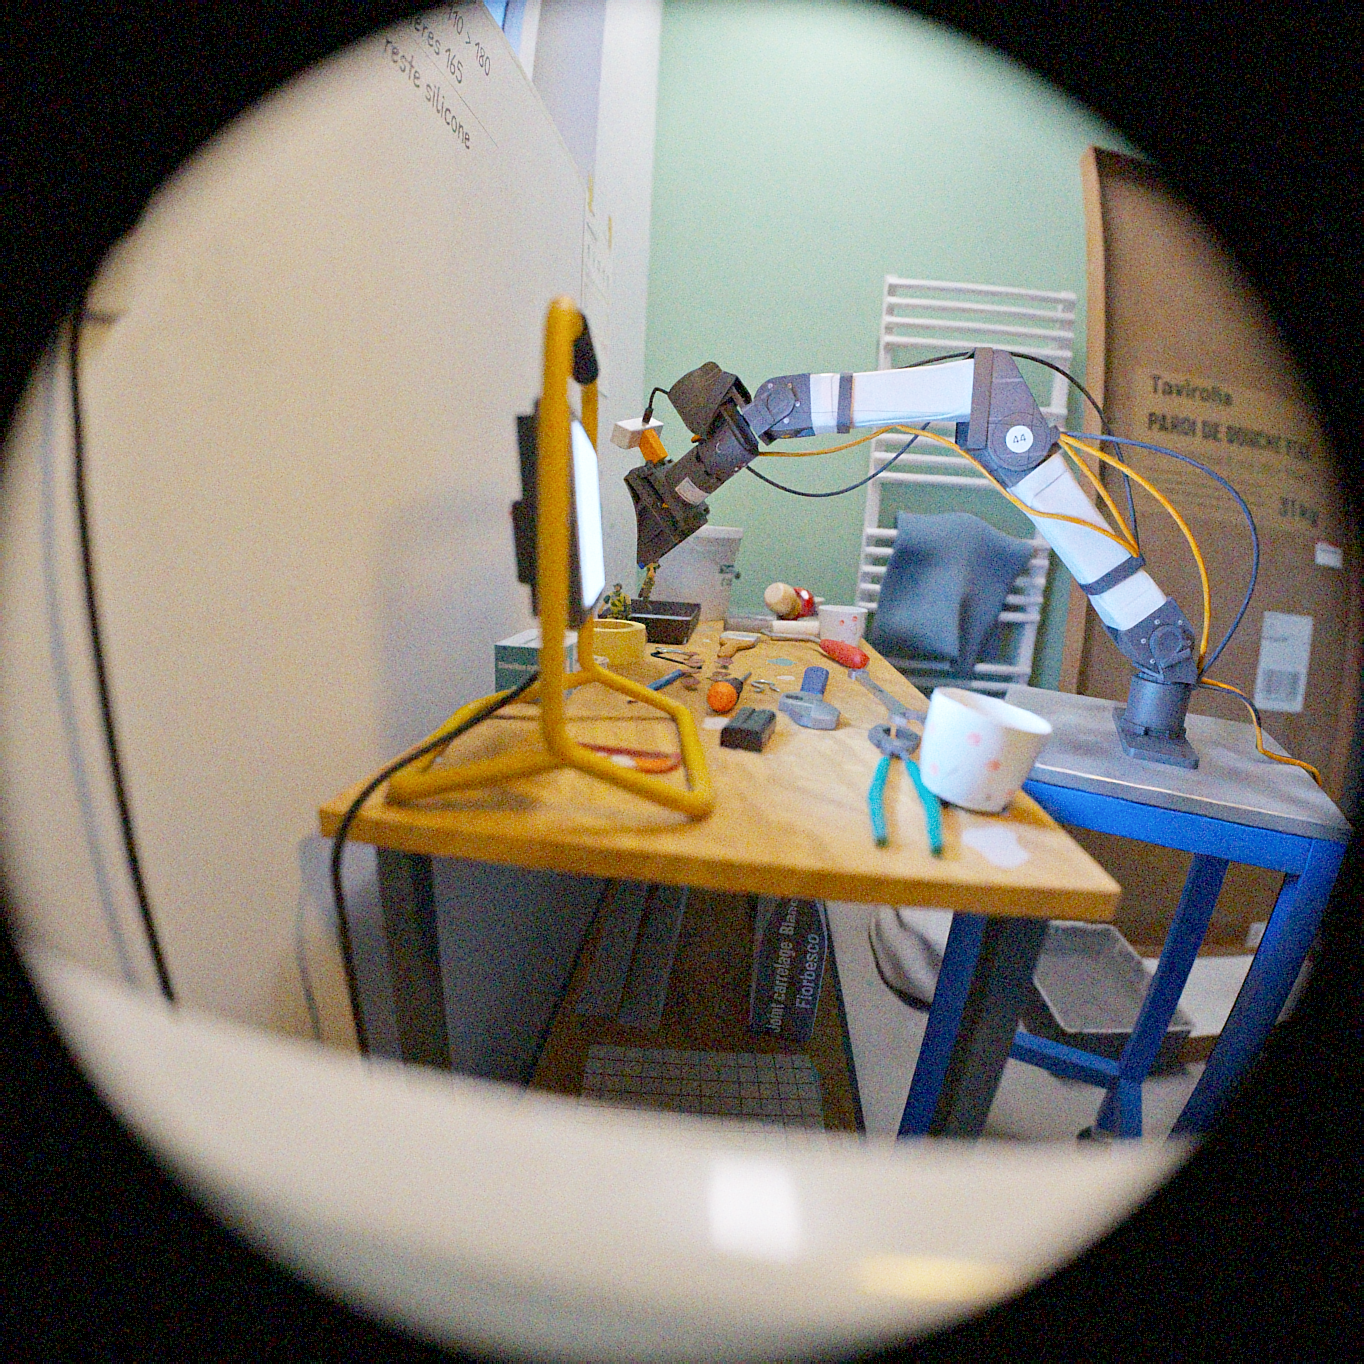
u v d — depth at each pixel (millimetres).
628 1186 102
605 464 1214
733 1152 110
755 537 1587
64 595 236
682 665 867
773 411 660
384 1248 91
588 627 586
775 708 672
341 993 467
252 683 362
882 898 349
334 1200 94
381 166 416
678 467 734
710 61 1329
